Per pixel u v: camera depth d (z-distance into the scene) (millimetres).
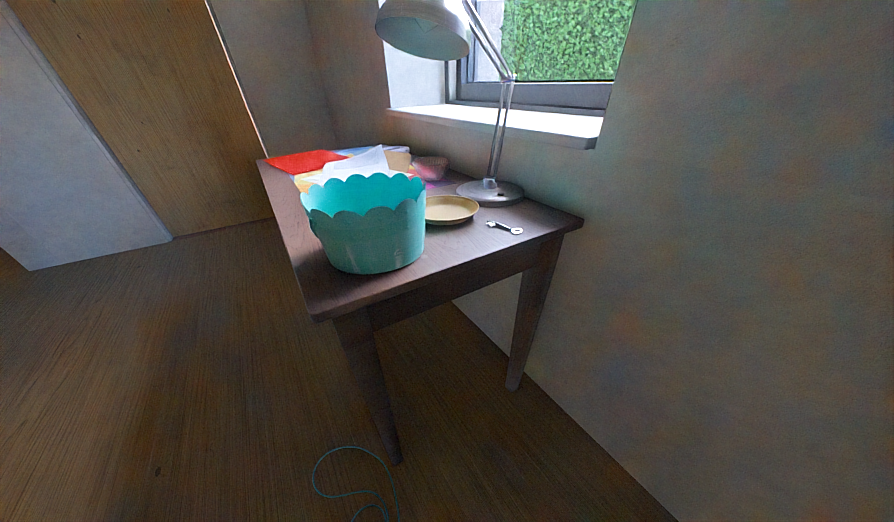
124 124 1742
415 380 1078
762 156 386
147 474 839
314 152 1220
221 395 1047
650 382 650
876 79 299
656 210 517
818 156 347
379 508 755
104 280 1702
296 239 558
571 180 642
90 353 1232
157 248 2024
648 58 452
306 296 408
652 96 464
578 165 615
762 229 410
